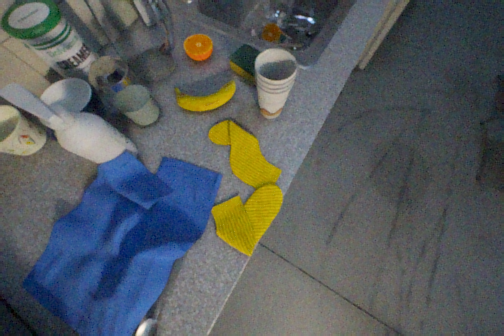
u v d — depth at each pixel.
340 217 1.224
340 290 1.088
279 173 0.373
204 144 0.400
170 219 0.345
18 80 0.395
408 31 1.791
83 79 0.398
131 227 0.324
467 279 1.101
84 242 0.328
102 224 0.344
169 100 0.439
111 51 0.493
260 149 0.395
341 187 1.291
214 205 0.357
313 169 1.336
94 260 0.319
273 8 0.739
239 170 0.375
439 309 1.053
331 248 1.163
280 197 0.356
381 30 1.296
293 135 0.405
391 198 1.263
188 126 0.415
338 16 0.526
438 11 1.882
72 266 0.322
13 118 0.389
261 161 0.381
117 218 0.346
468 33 1.775
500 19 1.835
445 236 1.180
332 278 1.109
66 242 0.325
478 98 1.527
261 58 0.327
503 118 1.462
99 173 0.364
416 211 1.233
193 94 0.444
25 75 0.400
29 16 0.314
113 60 0.303
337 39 0.500
